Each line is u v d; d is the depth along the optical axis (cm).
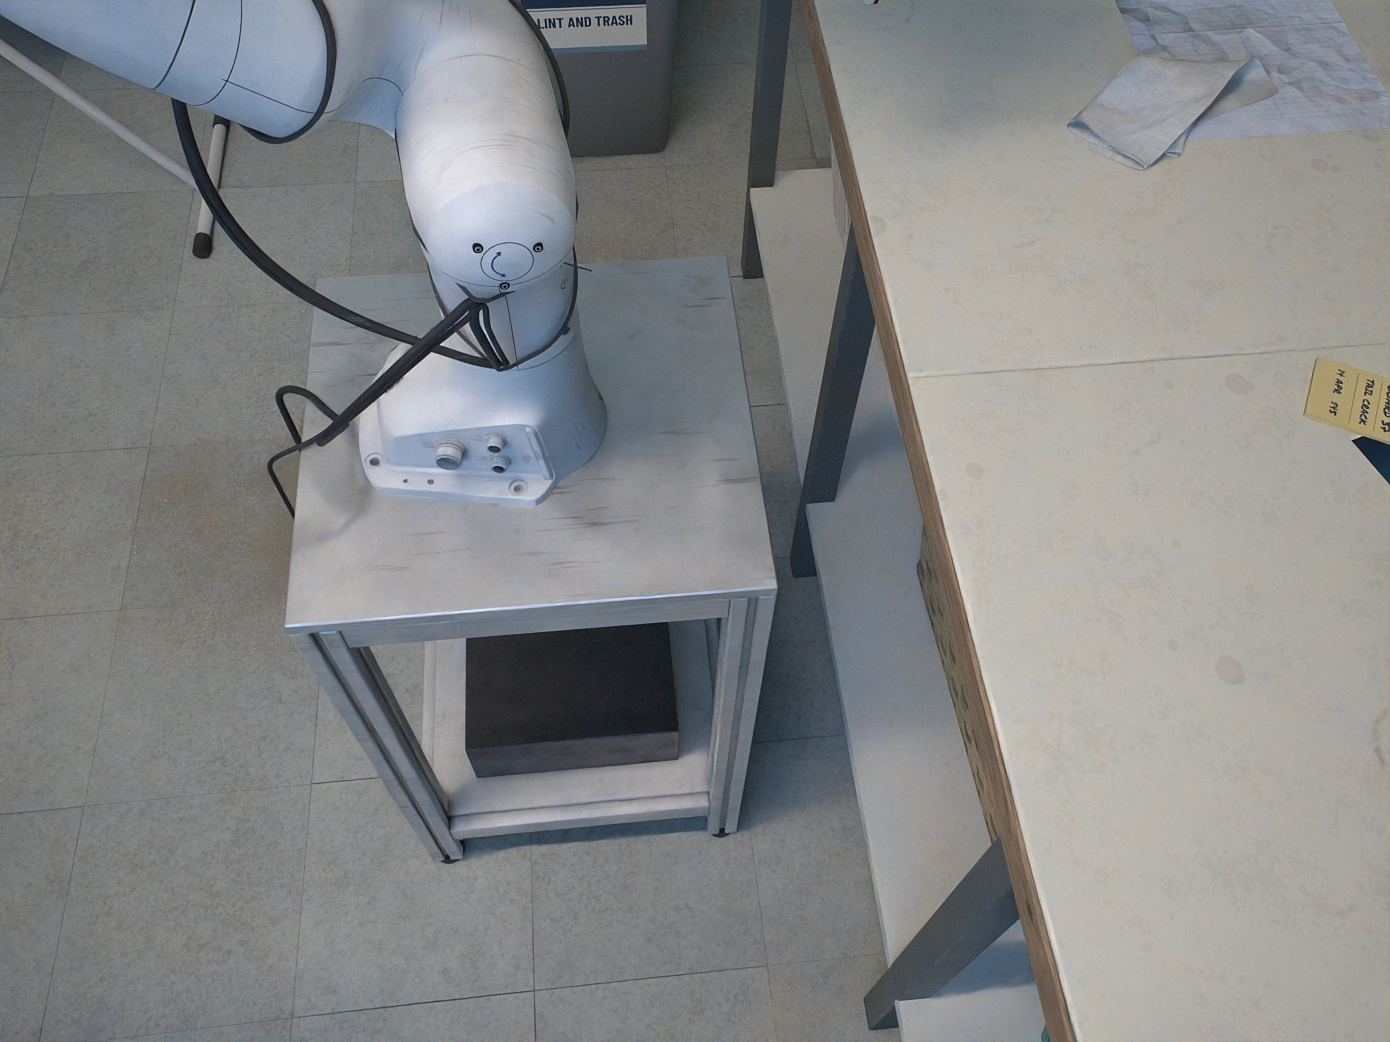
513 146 70.2
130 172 226.3
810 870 158.4
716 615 101.9
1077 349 91.0
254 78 65.6
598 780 148.9
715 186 228.4
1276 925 68.2
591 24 204.4
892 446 168.9
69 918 153.3
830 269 187.2
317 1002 148.4
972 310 92.9
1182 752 73.7
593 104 220.1
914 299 93.4
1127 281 94.9
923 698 148.2
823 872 158.3
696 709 154.3
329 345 110.8
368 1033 146.6
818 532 160.9
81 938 152.0
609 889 156.5
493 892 156.0
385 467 102.5
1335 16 113.6
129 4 60.9
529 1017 148.0
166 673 171.6
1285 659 77.3
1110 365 90.2
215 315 208.0
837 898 156.5
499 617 98.1
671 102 241.1
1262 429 87.2
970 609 78.7
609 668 146.2
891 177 100.8
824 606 155.8
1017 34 111.4
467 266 71.9
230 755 165.2
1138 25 112.4
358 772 164.3
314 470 103.2
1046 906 68.5
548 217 71.0
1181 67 106.1
